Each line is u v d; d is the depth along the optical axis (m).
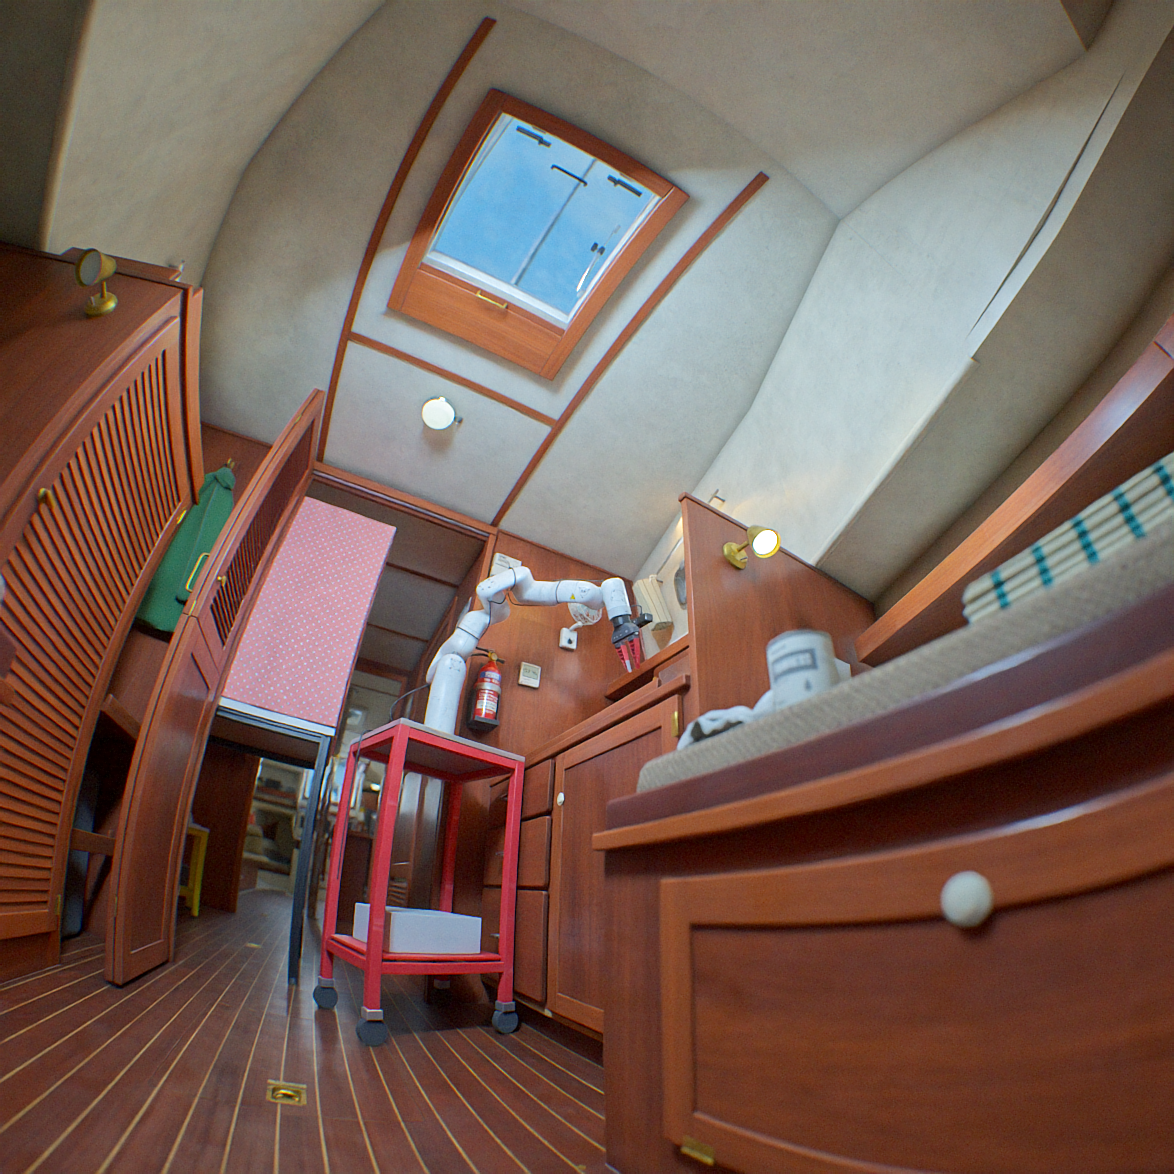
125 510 0.633
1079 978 0.186
